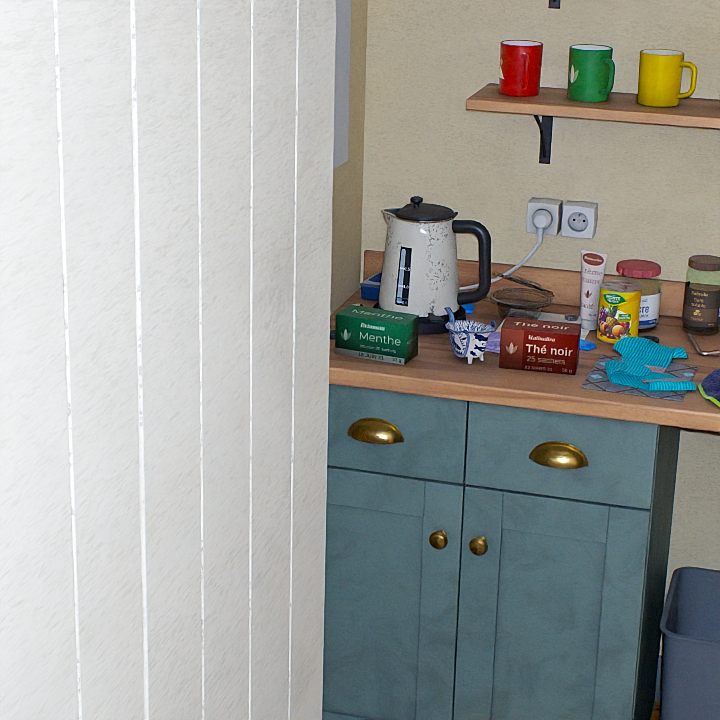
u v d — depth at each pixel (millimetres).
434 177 3276
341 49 2595
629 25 3076
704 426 2711
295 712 1461
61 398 922
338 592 3040
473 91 3200
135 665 1077
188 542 1147
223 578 1229
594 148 3166
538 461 2814
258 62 1172
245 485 1253
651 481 2789
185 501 1132
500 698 3011
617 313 3019
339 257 3221
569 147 3180
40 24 847
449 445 2875
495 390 2797
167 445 1087
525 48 3008
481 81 3189
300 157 1291
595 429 2789
